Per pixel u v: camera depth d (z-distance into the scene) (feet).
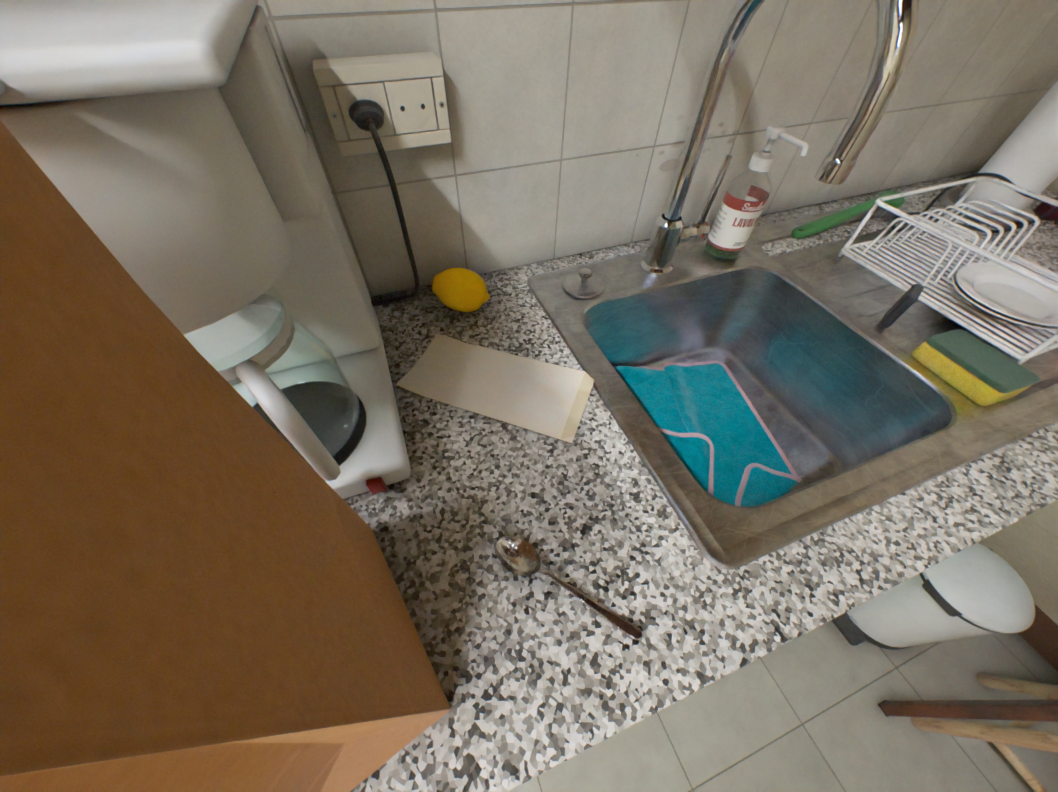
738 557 1.116
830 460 1.969
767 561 1.122
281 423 0.807
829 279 2.023
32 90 0.421
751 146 2.032
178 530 0.307
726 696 3.259
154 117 0.525
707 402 2.190
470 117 1.486
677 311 2.132
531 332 1.742
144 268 0.588
